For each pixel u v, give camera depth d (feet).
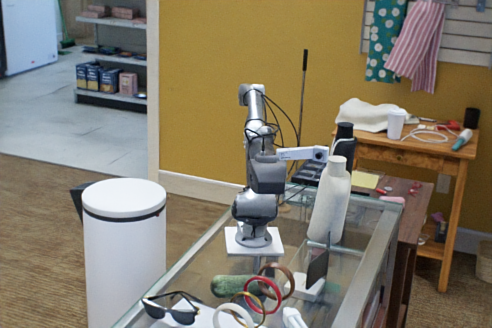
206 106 13.703
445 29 11.472
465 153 10.339
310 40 12.458
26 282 11.008
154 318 4.920
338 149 6.456
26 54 23.825
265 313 3.934
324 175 6.116
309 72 12.668
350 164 6.530
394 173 12.708
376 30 11.602
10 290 10.764
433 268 12.044
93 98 20.532
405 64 11.542
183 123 14.032
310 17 12.316
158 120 14.192
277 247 5.964
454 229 10.845
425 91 11.996
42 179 15.057
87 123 18.964
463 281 11.661
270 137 5.535
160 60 13.742
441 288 11.265
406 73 11.598
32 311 10.245
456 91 11.800
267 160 5.087
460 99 11.820
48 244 12.247
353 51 12.232
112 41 21.037
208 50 13.278
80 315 10.203
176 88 13.820
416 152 10.668
